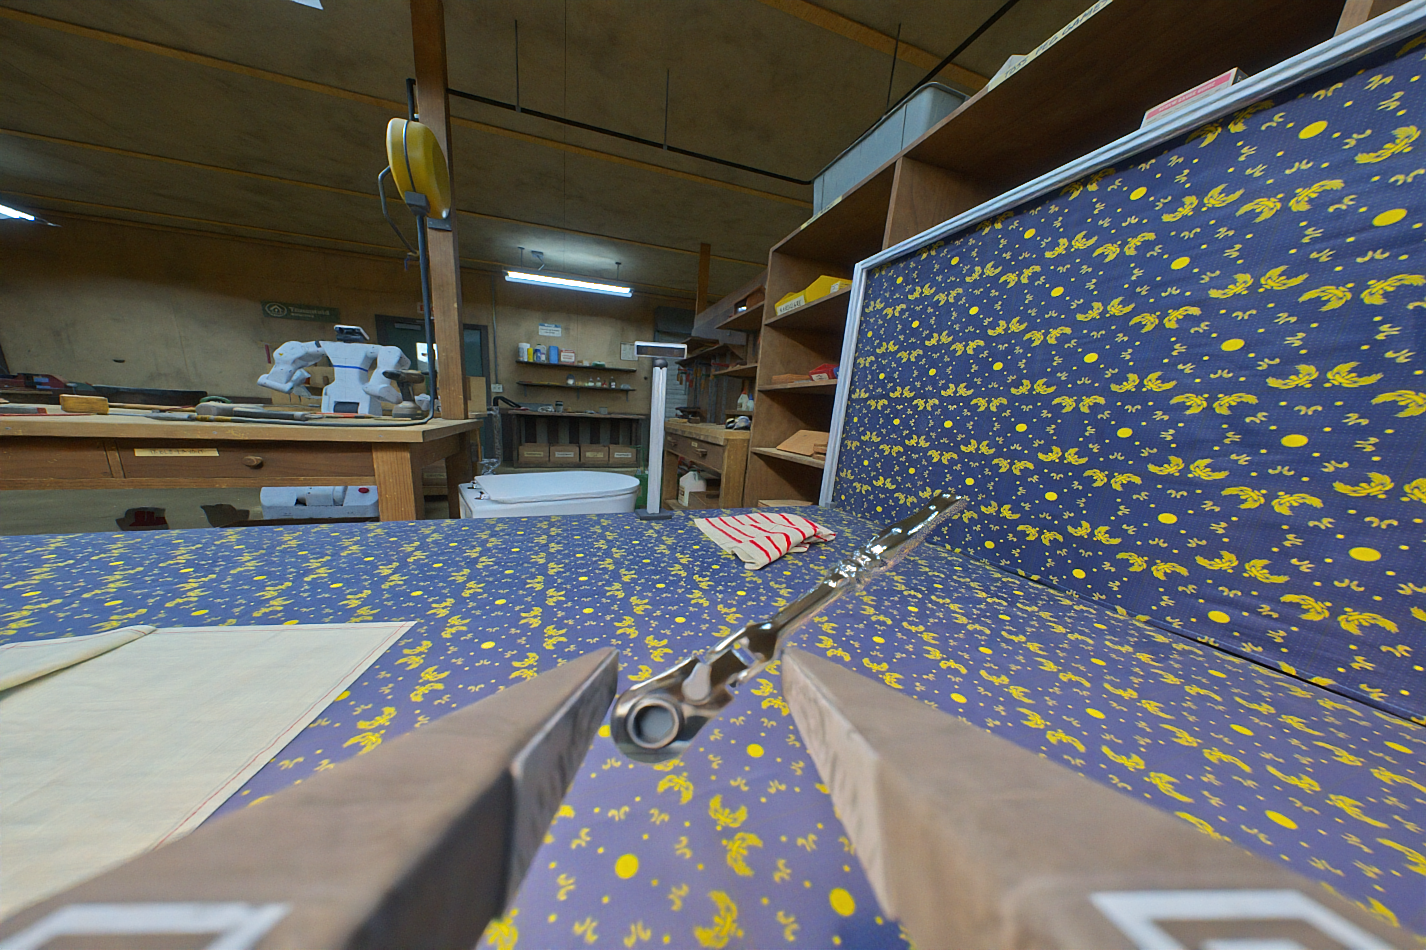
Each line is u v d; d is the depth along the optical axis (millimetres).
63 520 2239
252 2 1579
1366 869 202
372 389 2242
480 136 2314
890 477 802
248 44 1772
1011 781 55
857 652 369
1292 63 347
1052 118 771
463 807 50
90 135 2474
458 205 3144
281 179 2864
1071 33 604
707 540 671
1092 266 498
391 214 3352
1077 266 512
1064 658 375
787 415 1647
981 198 990
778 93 1906
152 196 3230
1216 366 404
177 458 1043
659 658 346
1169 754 268
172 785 215
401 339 4598
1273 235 372
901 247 745
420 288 4533
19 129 2447
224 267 4007
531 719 76
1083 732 284
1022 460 574
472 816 51
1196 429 417
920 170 922
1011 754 62
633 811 214
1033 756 62
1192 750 273
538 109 2081
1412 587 313
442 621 389
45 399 3627
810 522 752
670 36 1641
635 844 198
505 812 59
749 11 1524
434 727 71
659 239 3599
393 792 52
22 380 3467
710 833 204
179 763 228
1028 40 1588
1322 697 335
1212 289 405
